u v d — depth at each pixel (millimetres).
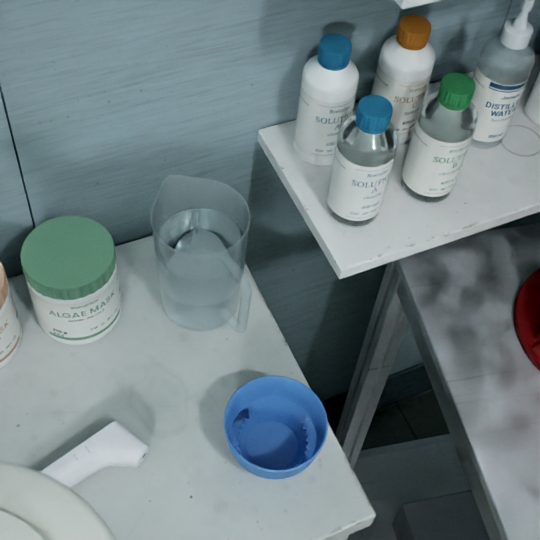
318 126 911
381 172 843
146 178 979
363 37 949
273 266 1244
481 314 1054
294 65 937
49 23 764
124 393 910
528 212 955
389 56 903
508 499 913
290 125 997
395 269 1116
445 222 924
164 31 825
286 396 879
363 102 809
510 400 985
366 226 914
